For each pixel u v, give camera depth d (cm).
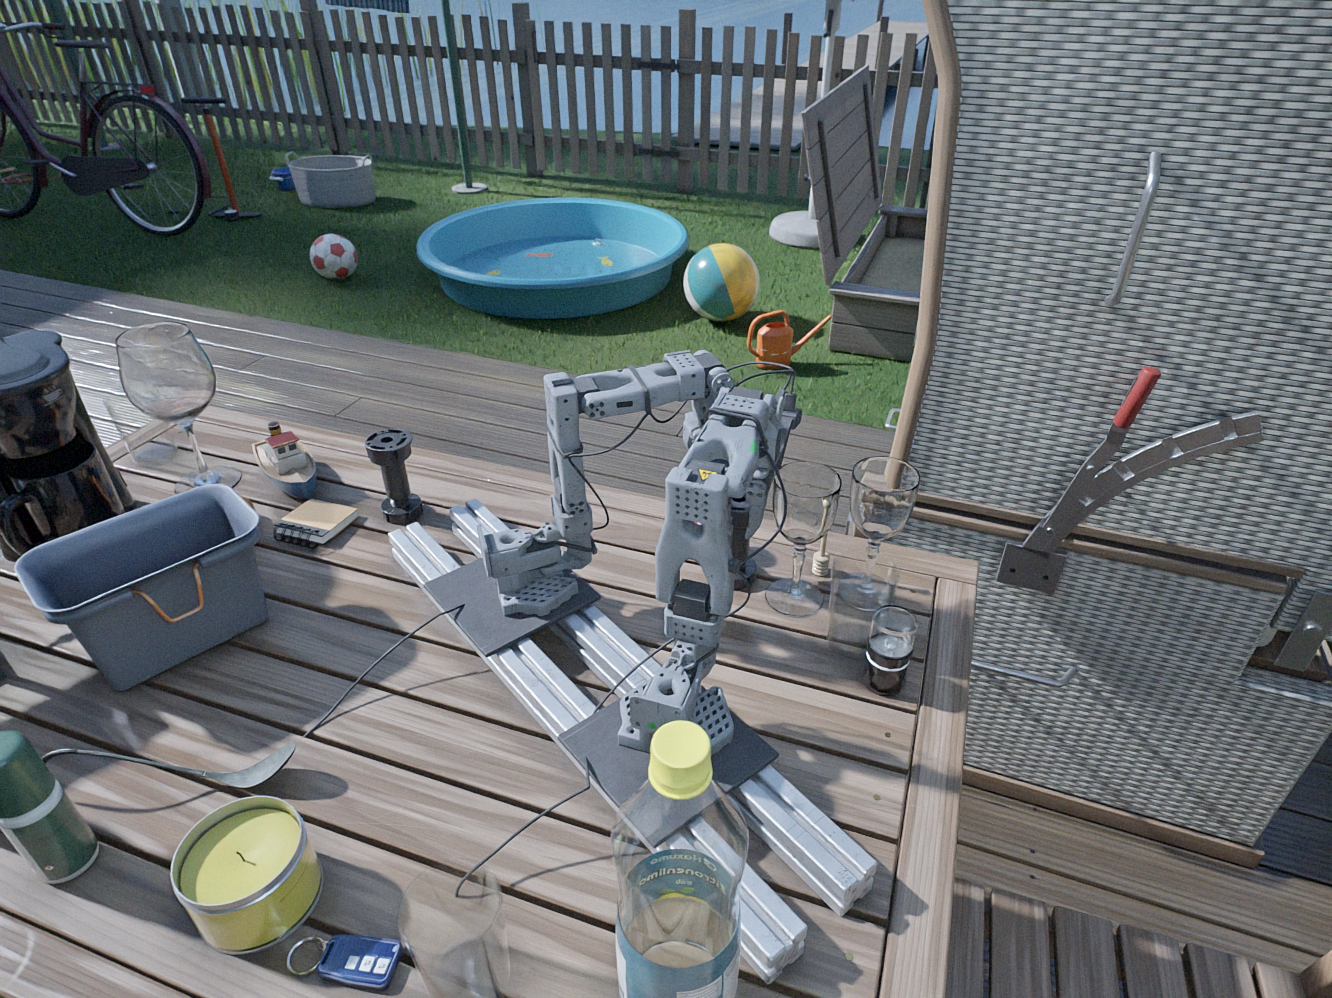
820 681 90.2
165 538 93.7
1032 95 100.5
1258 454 113.2
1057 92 99.4
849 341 327.9
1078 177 103.4
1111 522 126.0
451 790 78.7
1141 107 97.3
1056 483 125.8
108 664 85.5
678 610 76.5
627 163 525.5
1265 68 91.4
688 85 491.7
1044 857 152.8
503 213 431.9
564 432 83.7
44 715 86.0
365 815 76.5
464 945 66.8
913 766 81.2
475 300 360.7
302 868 67.0
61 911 69.0
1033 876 149.7
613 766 75.5
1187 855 153.2
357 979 63.8
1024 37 97.7
